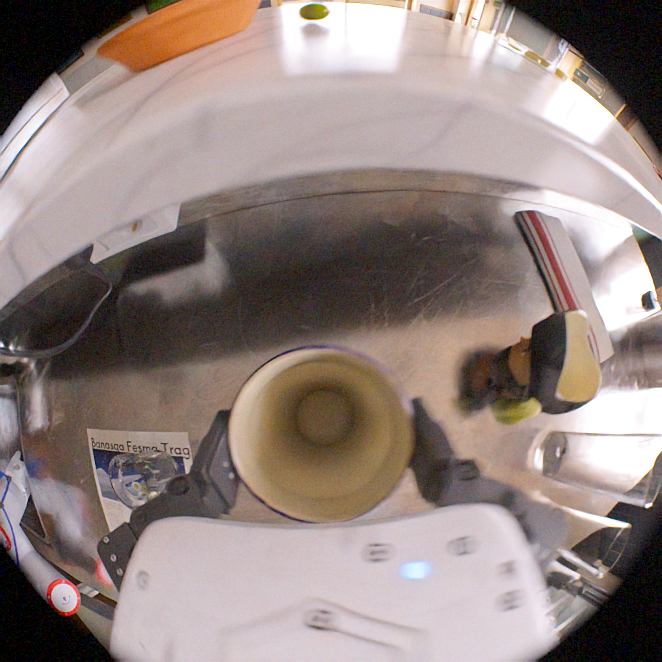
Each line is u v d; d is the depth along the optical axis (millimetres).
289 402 163
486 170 74
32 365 226
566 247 247
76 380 222
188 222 259
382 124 57
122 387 222
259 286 242
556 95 58
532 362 157
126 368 226
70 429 209
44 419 209
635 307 239
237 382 223
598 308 228
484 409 215
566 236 254
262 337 232
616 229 279
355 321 234
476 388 220
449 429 213
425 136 61
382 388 116
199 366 226
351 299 238
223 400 220
